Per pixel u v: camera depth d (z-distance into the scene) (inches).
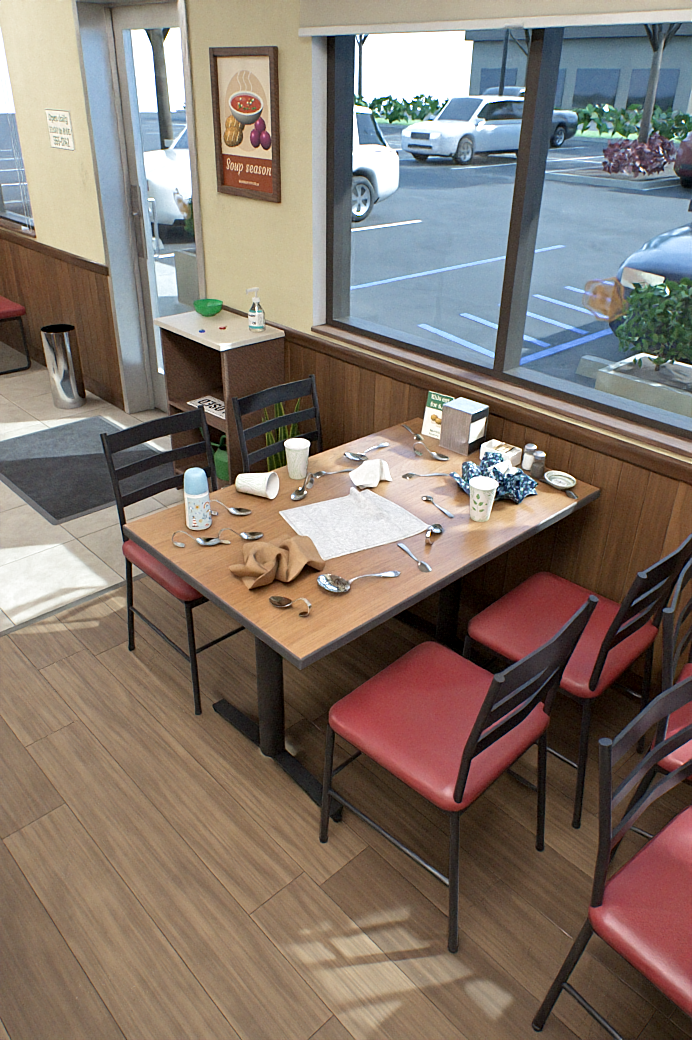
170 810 85.85
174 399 143.96
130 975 70.06
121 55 152.67
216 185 133.31
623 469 92.57
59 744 94.04
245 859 80.63
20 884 77.72
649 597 75.19
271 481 89.83
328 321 127.46
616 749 52.29
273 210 124.46
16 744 93.93
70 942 72.62
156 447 170.25
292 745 94.56
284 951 72.22
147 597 120.98
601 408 95.43
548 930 74.50
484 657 107.09
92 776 89.83
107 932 73.52
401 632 114.42
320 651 65.65
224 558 77.56
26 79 171.20
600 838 54.05
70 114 162.03
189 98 130.32
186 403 142.29
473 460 98.91
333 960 71.57
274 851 81.53
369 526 83.51
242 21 115.85
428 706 73.92
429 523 84.51
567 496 90.68
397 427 107.96
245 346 127.45
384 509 86.84
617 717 99.83
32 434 174.45
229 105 123.83
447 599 105.68
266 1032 66.08
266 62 114.64
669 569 73.53
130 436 97.30
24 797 87.07
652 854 60.39
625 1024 67.21
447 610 106.54
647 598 74.94
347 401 125.90
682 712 74.08
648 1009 68.34
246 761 92.22
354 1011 67.70
